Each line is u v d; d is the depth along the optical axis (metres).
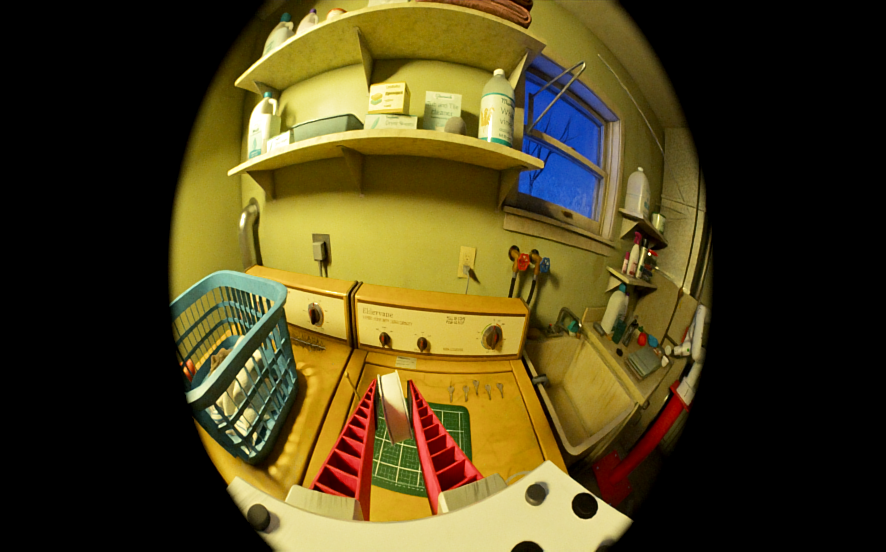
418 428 0.087
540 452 0.303
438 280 0.754
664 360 0.389
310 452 0.239
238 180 0.492
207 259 0.324
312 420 0.302
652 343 0.557
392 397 0.118
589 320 0.869
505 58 0.397
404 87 0.383
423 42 0.384
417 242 0.701
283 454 0.195
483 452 0.324
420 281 0.752
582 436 0.569
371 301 0.537
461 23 0.294
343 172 0.596
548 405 0.483
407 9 0.248
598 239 0.690
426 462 0.063
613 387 0.505
